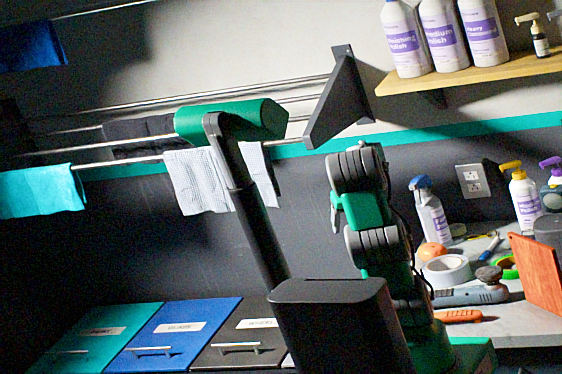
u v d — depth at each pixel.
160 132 2.887
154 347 3.004
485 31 2.570
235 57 2.939
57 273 3.534
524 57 2.618
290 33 2.853
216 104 1.955
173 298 3.434
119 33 3.014
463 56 2.638
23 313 3.269
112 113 3.155
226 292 3.355
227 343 2.917
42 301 3.618
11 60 2.820
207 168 2.686
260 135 1.932
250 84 2.966
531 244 2.320
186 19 2.928
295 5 2.810
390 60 2.804
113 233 3.378
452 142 2.865
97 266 3.466
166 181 3.216
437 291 2.522
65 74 3.138
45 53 2.791
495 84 2.748
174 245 3.326
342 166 2.025
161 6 2.932
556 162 2.699
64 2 3.019
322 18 2.804
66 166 2.824
